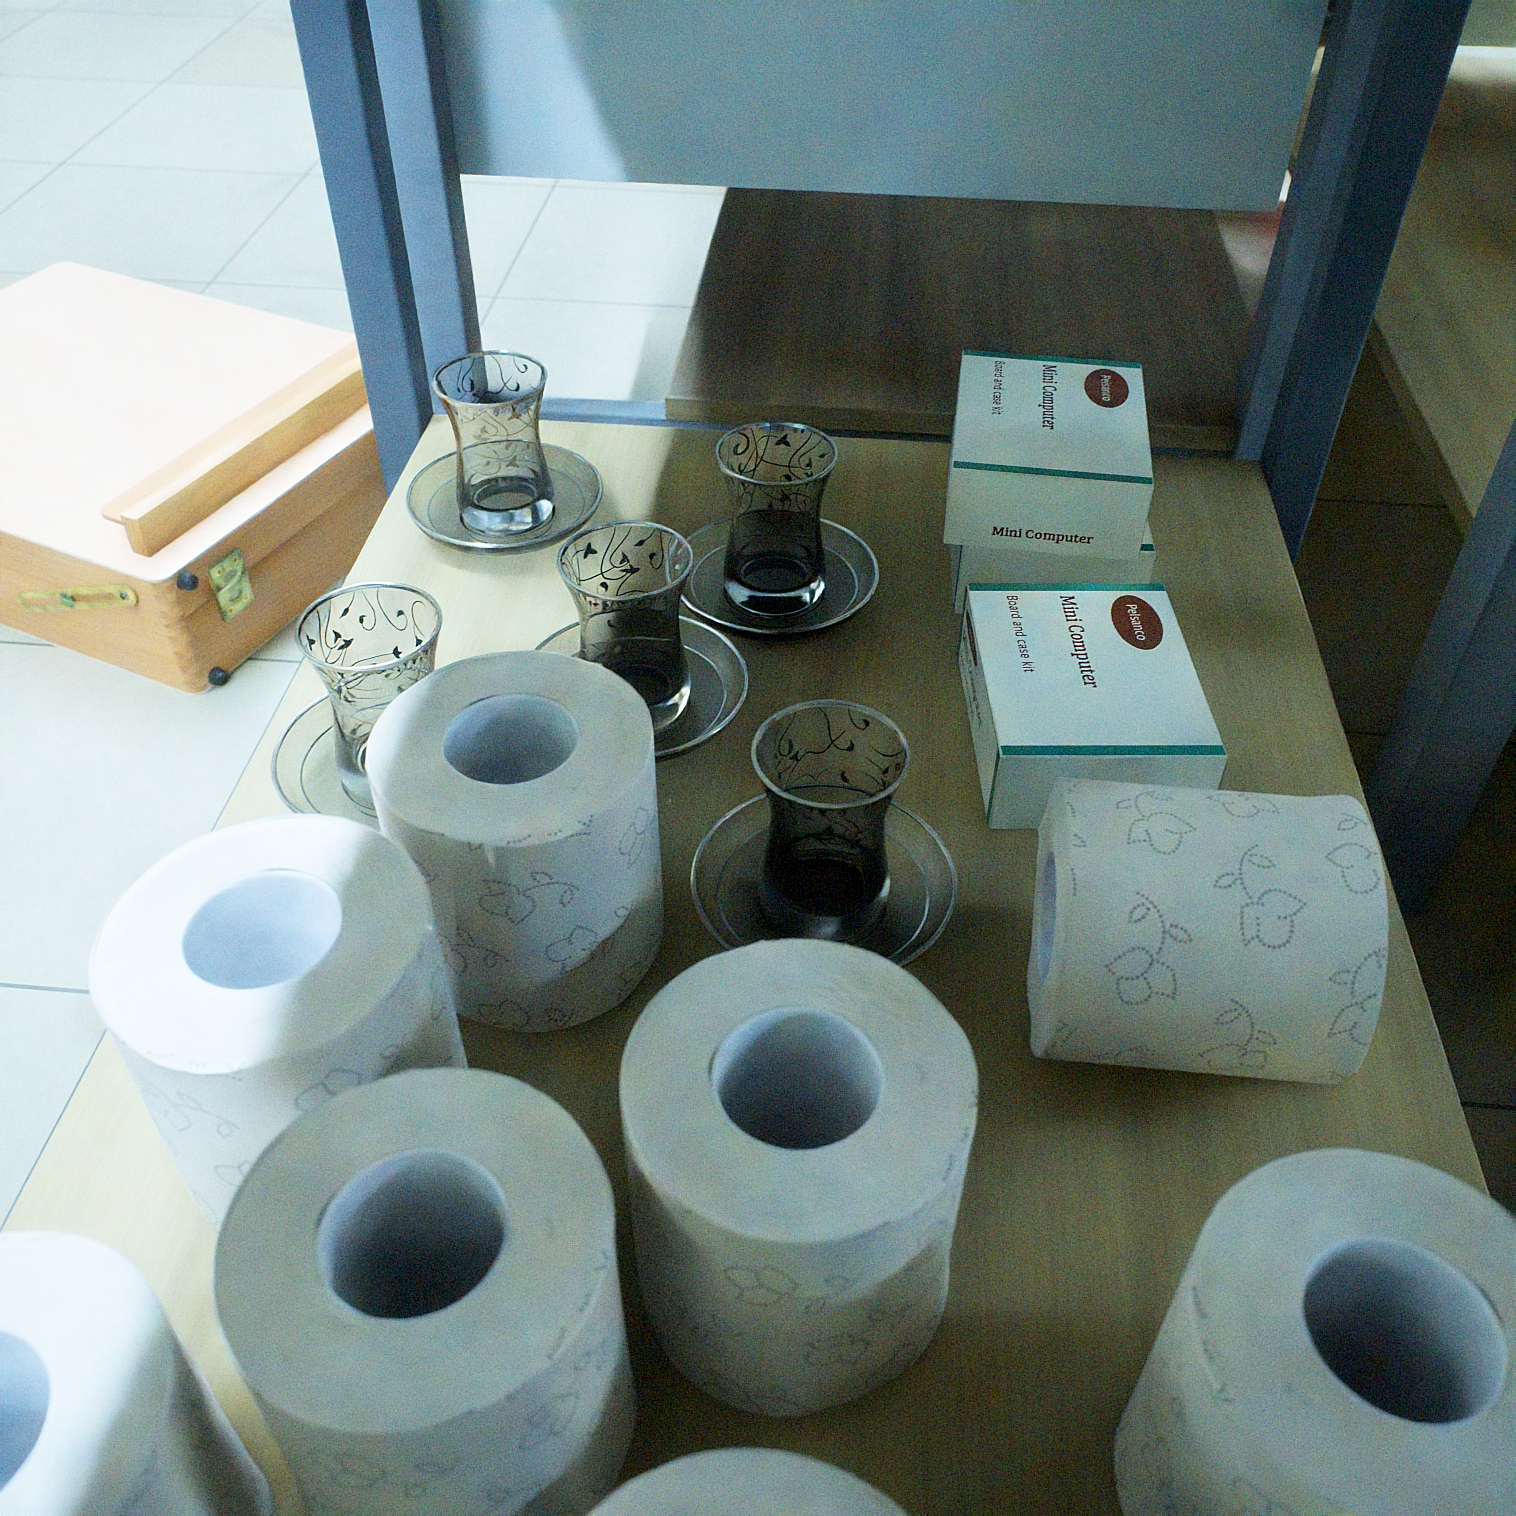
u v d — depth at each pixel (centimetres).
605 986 56.7
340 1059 44.1
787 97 88.0
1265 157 87.9
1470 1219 39.3
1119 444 73.2
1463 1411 38.4
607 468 88.0
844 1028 44.2
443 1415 35.0
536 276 150.1
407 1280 44.4
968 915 61.5
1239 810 51.5
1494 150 136.0
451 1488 37.5
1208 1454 37.3
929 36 85.0
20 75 195.3
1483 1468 34.4
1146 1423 41.7
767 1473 34.1
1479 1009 80.6
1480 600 71.1
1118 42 84.3
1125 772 63.0
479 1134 40.9
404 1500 37.7
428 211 91.1
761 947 46.1
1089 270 115.0
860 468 88.4
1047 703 65.0
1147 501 71.0
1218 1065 51.4
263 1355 36.1
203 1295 48.5
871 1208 39.2
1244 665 74.4
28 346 116.2
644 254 154.5
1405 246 119.2
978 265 115.4
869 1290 41.2
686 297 146.8
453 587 78.7
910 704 71.8
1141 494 70.8
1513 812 92.4
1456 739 76.5
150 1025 43.6
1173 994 49.2
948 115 87.9
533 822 50.3
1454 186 129.1
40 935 83.3
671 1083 42.2
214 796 92.0
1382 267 78.4
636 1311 48.3
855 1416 45.8
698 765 68.3
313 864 48.5
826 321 107.7
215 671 99.3
